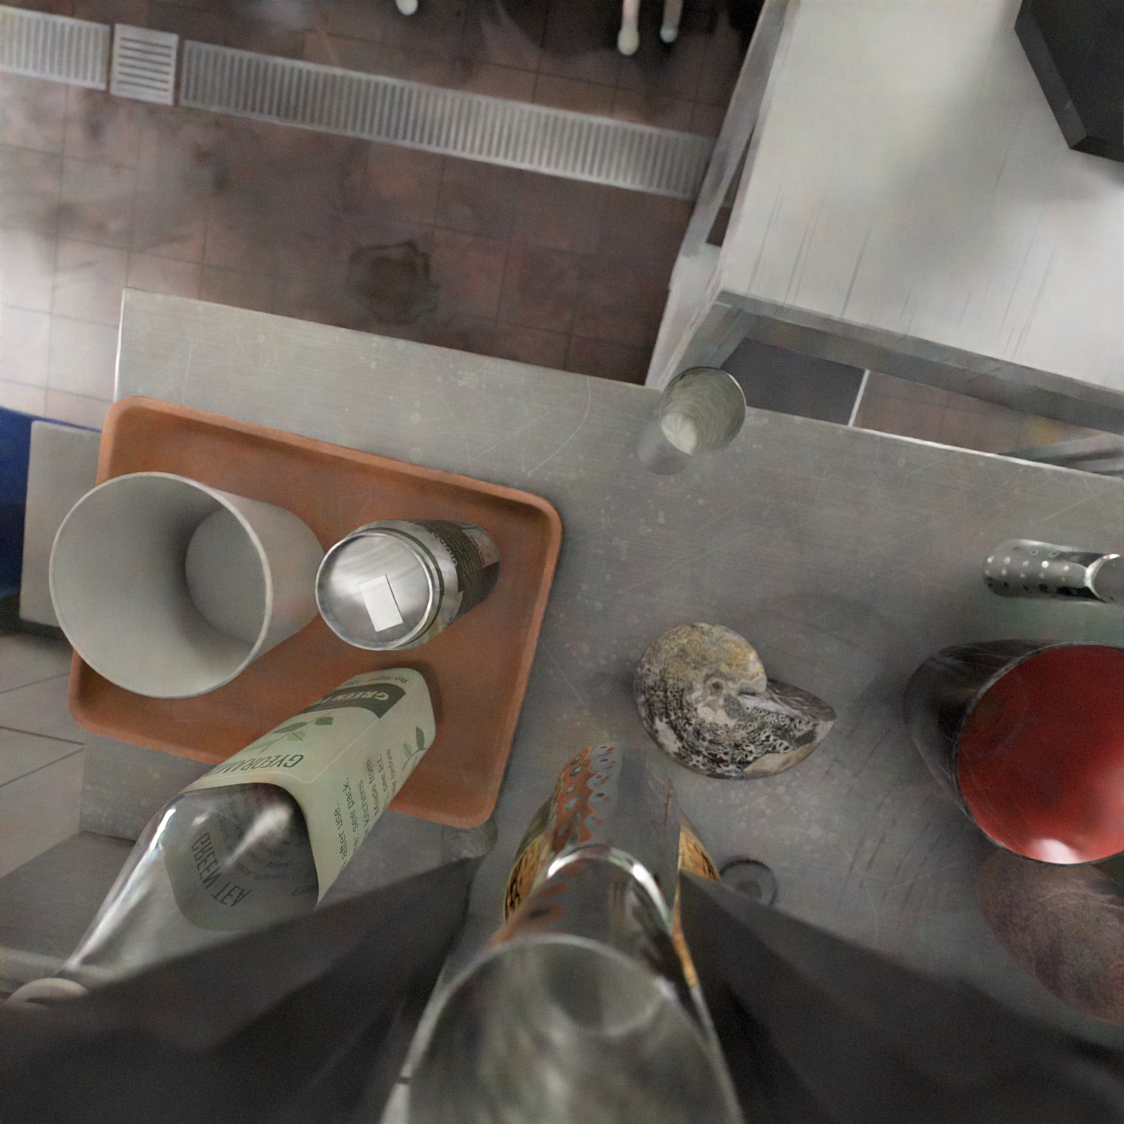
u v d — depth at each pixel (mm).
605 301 959
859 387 721
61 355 1006
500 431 284
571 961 76
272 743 186
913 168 246
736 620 292
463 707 301
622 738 302
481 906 317
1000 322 252
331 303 977
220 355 285
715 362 355
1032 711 276
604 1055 69
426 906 59
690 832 245
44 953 245
